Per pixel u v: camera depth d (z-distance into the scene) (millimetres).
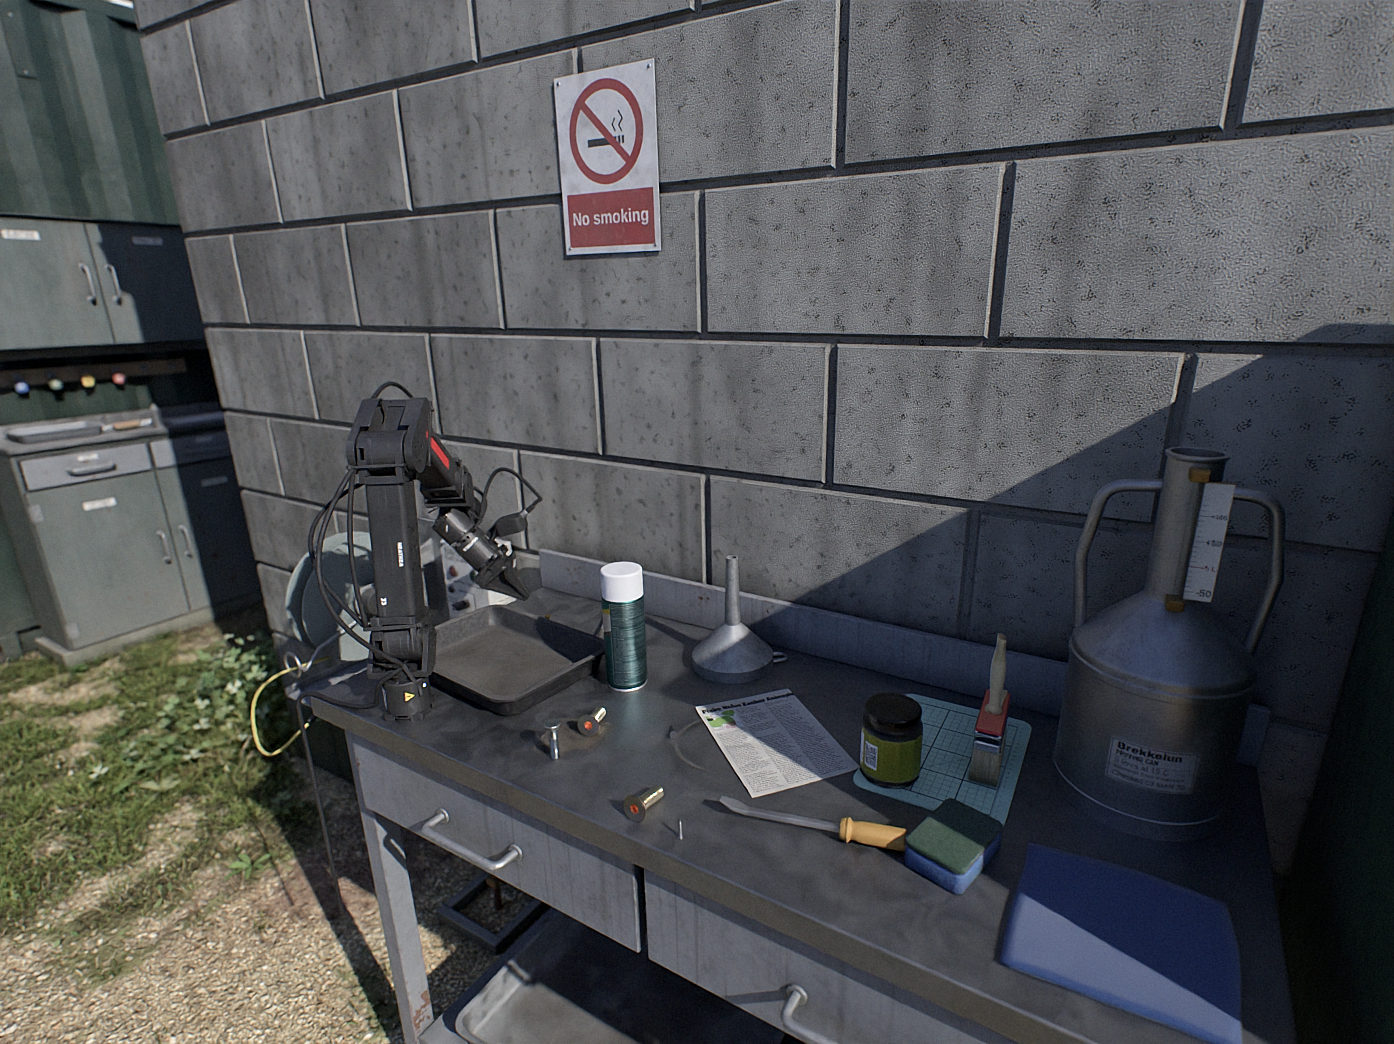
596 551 1440
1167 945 656
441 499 1232
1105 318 890
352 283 1606
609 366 1300
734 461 1220
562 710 1049
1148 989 614
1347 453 806
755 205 1080
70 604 2924
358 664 1765
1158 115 812
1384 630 742
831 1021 737
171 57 1714
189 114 1738
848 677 1129
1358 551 830
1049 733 980
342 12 1399
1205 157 800
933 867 729
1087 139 852
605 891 873
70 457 2856
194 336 3206
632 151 1157
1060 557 993
